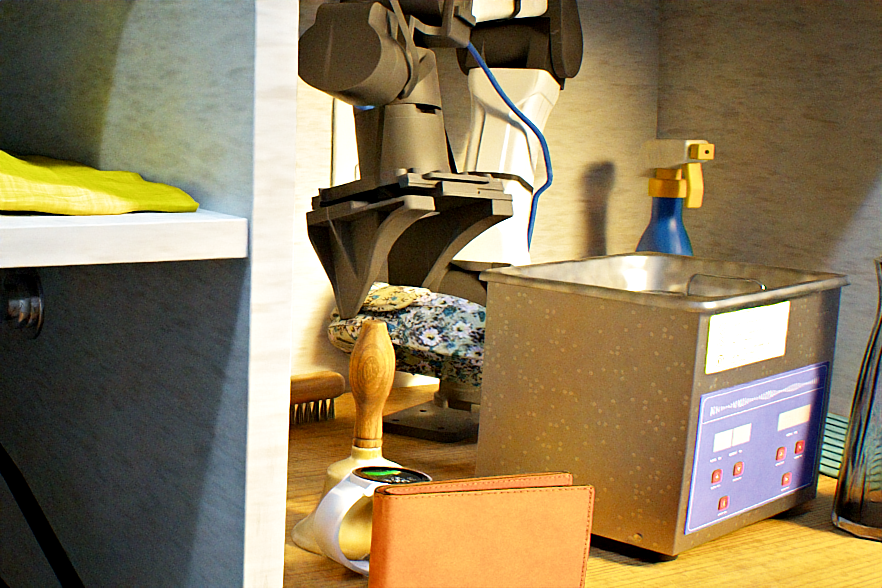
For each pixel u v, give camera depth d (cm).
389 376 77.9
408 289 88.7
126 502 66.0
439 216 90.0
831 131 108.9
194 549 58.5
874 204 104.9
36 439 79.5
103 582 69.8
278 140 52.1
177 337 59.3
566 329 77.8
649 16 127.2
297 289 116.2
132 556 65.6
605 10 125.1
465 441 102.3
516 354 80.9
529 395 80.2
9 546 86.6
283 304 53.1
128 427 65.3
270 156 52.1
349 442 102.2
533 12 106.9
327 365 118.3
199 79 56.1
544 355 79.2
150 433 62.7
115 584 68.1
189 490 58.7
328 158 115.8
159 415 61.6
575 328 77.3
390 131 87.4
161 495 61.7
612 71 126.2
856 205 106.7
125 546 66.5
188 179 57.5
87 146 69.0
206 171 55.8
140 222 50.7
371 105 87.0
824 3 108.6
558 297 78.2
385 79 83.4
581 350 77.0
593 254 127.9
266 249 52.5
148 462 63.1
